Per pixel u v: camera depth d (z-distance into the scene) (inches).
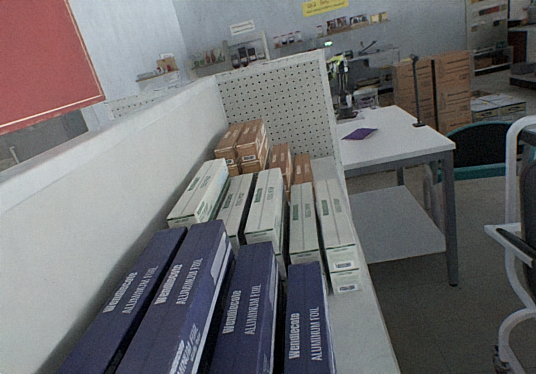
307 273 22.64
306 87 52.29
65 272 16.88
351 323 23.58
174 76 254.92
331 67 91.17
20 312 14.18
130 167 24.52
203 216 26.51
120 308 16.48
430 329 72.73
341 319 24.11
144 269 19.26
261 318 16.82
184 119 36.83
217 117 50.06
